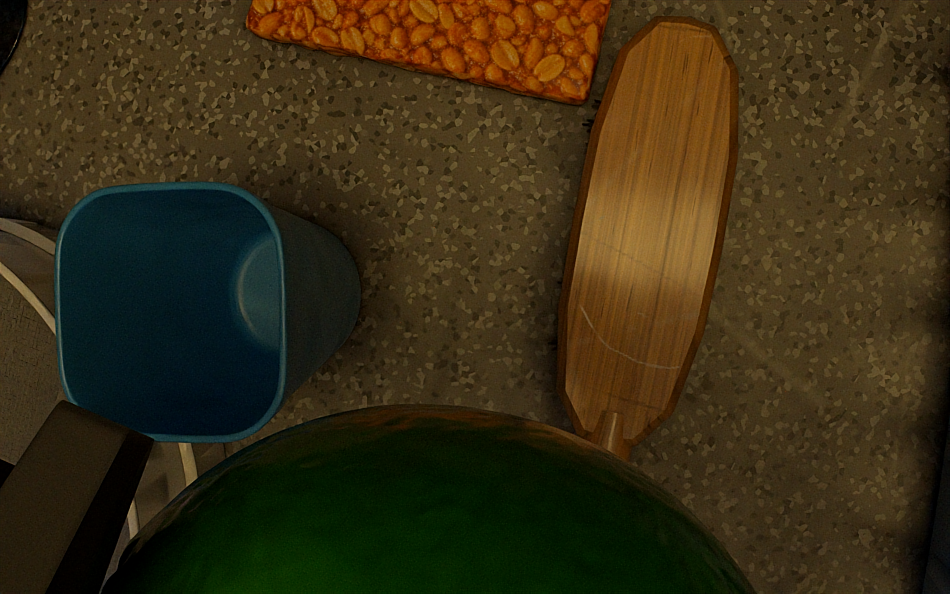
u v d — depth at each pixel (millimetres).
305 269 237
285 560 53
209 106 319
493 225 309
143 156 324
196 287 293
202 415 241
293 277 222
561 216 305
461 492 56
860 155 291
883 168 290
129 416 235
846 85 290
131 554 63
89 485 52
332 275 268
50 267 285
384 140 312
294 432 67
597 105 291
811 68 291
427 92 309
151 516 268
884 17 287
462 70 292
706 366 302
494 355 311
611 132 266
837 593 301
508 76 290
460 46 291
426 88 309
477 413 68
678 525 62
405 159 311
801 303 297
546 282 307
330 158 315
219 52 318
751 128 295
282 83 315
